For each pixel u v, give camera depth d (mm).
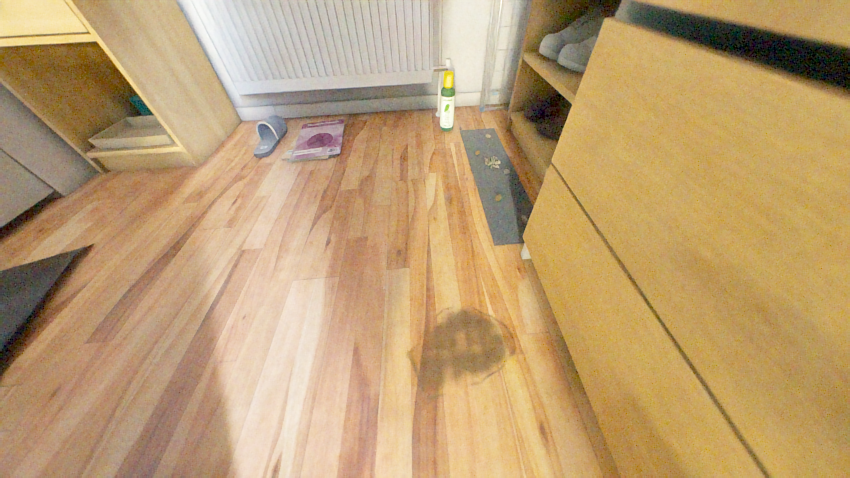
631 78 256
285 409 409
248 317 515
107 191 814
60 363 466
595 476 347
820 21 135
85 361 467
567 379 425
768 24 155
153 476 360
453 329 486
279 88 946
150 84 741
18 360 472
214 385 435
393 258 603
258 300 540
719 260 188
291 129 1066
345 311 518
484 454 366
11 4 573
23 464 373
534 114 868
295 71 915
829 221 137
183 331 500
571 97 589
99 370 456
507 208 699
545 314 501
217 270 595
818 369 143
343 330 492
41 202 786
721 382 191
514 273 566
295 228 679
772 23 153
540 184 773
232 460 369
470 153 891
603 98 295
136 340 490
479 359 449
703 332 202
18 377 452
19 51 699
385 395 418
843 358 135
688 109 204
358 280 566
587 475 348
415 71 945
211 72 969
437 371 439
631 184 262
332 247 631
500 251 608
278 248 634
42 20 595
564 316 402
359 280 565
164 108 779
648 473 261
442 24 959
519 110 956
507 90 1138
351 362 453
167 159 878
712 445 200
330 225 683
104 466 369
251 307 530
